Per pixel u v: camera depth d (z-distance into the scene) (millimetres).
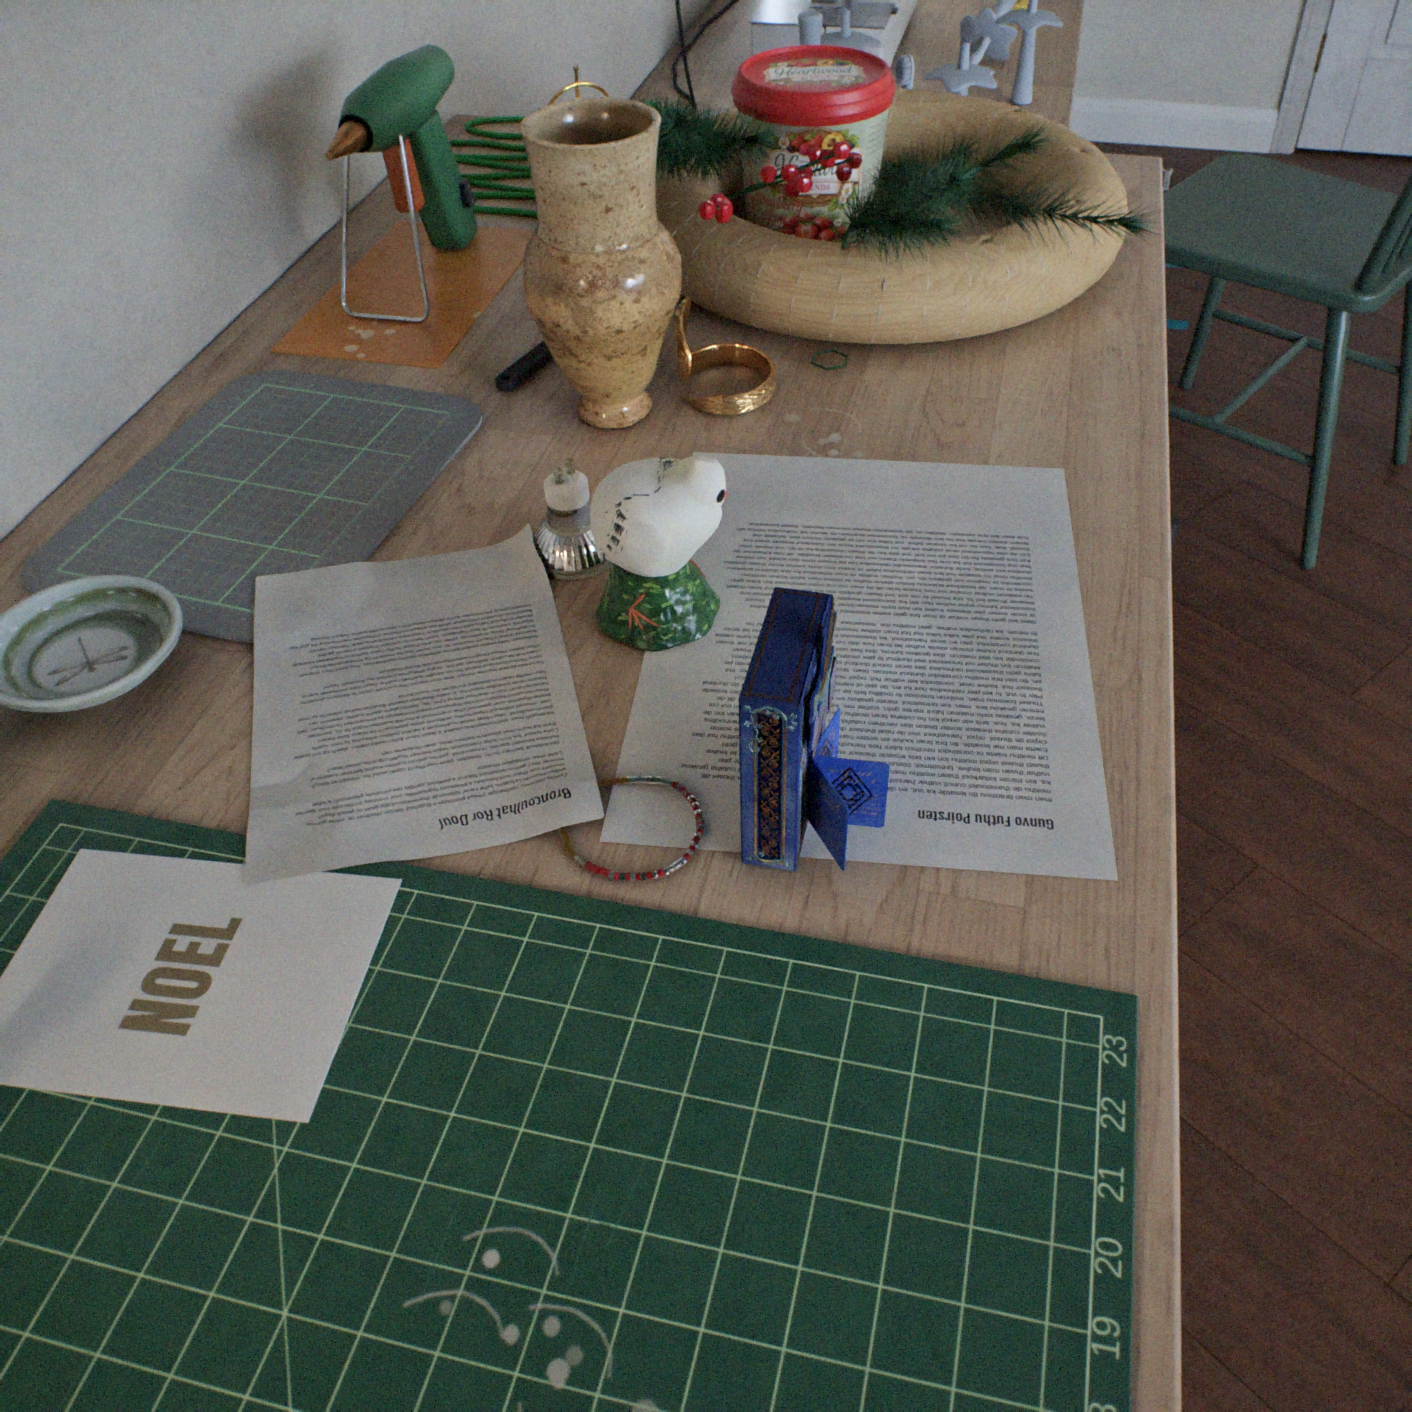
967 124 997
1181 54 3302
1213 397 2509
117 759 592
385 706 611
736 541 698
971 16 1360
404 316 897
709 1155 441
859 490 729
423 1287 411
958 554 684
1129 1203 424
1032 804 555
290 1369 393
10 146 687
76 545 709
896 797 561
